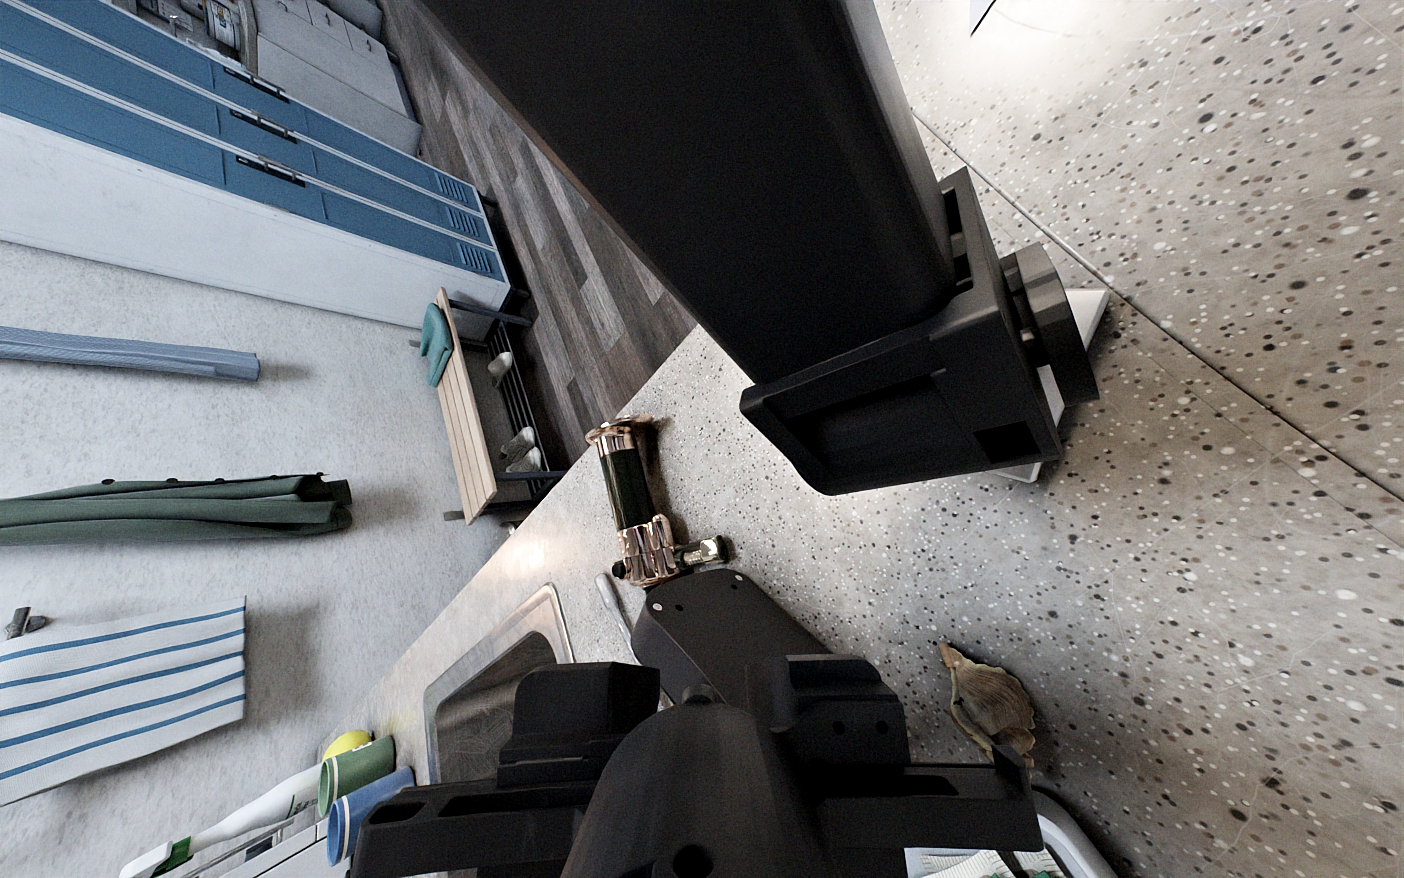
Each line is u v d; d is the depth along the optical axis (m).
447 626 0.710
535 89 0.070
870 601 0.254
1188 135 0.181
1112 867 0.191
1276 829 0.167
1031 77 0.214
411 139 3.867
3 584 1.205
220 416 1.626
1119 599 0.187
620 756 0.102
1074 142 0.202
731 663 0.228
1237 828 0.172
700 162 0.072
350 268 1.991
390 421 1.983
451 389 2.052
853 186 0.070
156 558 1.350
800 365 0.103
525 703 0.134
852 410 0.114
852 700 0.125
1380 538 0.154
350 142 2.229
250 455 1.608
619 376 1.916
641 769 0.089
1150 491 0.182
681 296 0.096
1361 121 0.160
